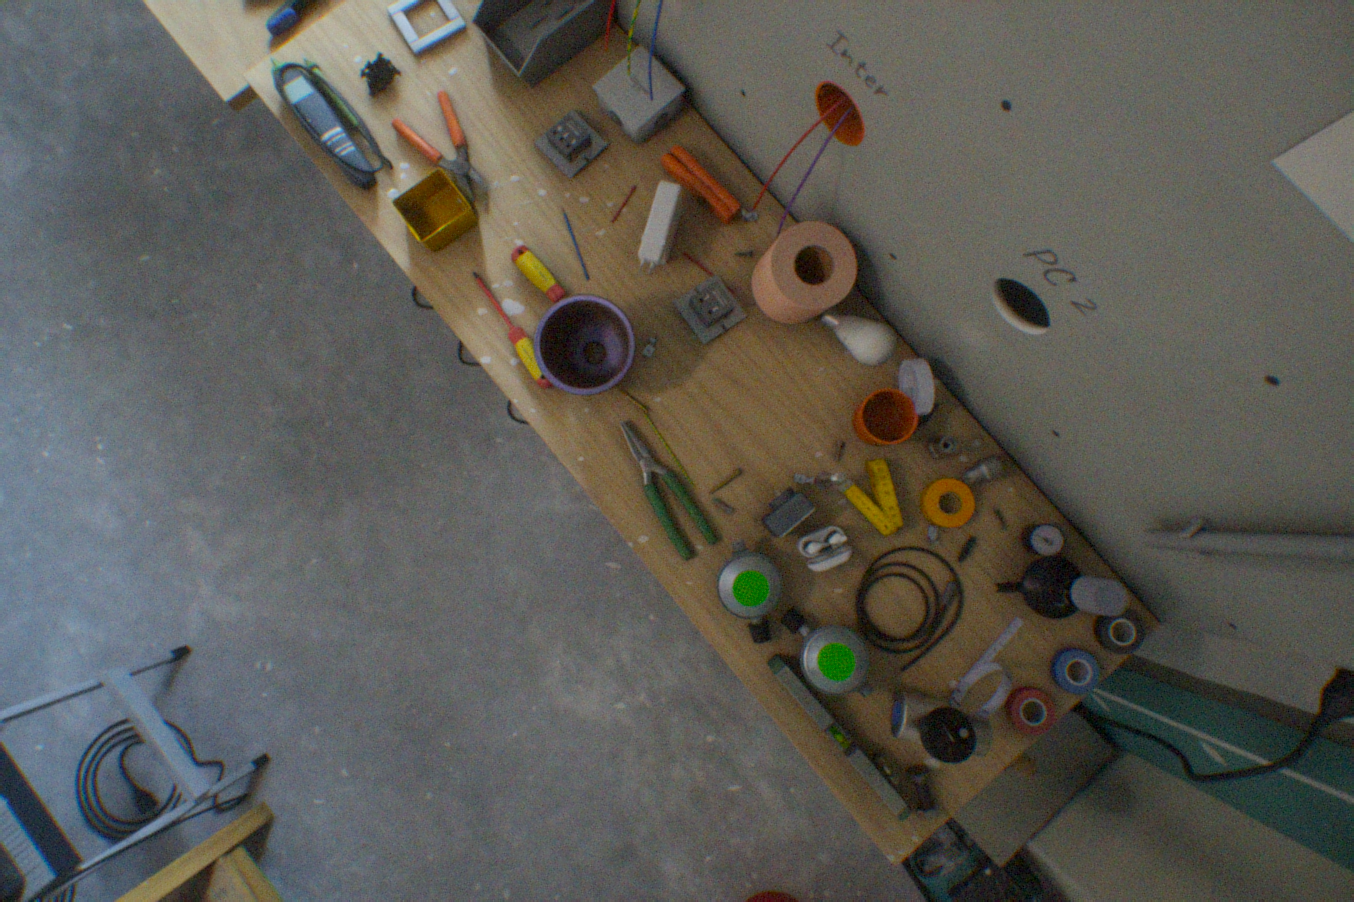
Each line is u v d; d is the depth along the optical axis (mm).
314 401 1781
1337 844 909
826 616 873
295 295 1815
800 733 856
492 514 1744
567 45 936
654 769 1668
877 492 870
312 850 1648
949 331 808
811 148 779
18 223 1842
